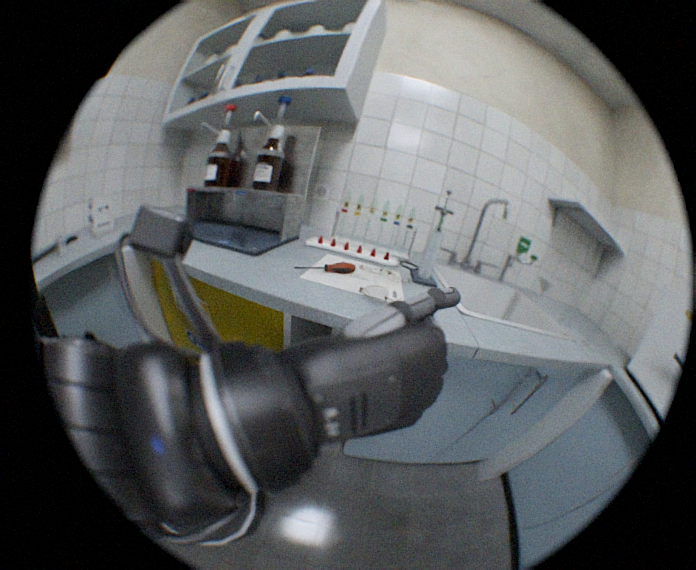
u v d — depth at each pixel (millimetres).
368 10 246
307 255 520
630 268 413
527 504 256
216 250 411
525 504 266
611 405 195
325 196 876
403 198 845
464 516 387
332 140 776
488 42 363
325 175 847
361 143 769
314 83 435
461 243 881
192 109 463
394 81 619
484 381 397
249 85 437
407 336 87
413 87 621
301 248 567
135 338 431
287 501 435
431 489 568
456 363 383
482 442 537
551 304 754
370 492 553
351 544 289
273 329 435
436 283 515
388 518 426
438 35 425
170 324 539
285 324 400
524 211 758
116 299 332
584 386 329
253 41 322
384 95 660
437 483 598
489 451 582
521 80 443
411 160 772
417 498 525
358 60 405
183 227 53
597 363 272
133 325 424
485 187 759
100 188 291
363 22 288
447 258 920
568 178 613
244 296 315
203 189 504
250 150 547
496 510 363
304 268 407
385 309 102
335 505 469
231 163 570
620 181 393
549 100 438
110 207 281
